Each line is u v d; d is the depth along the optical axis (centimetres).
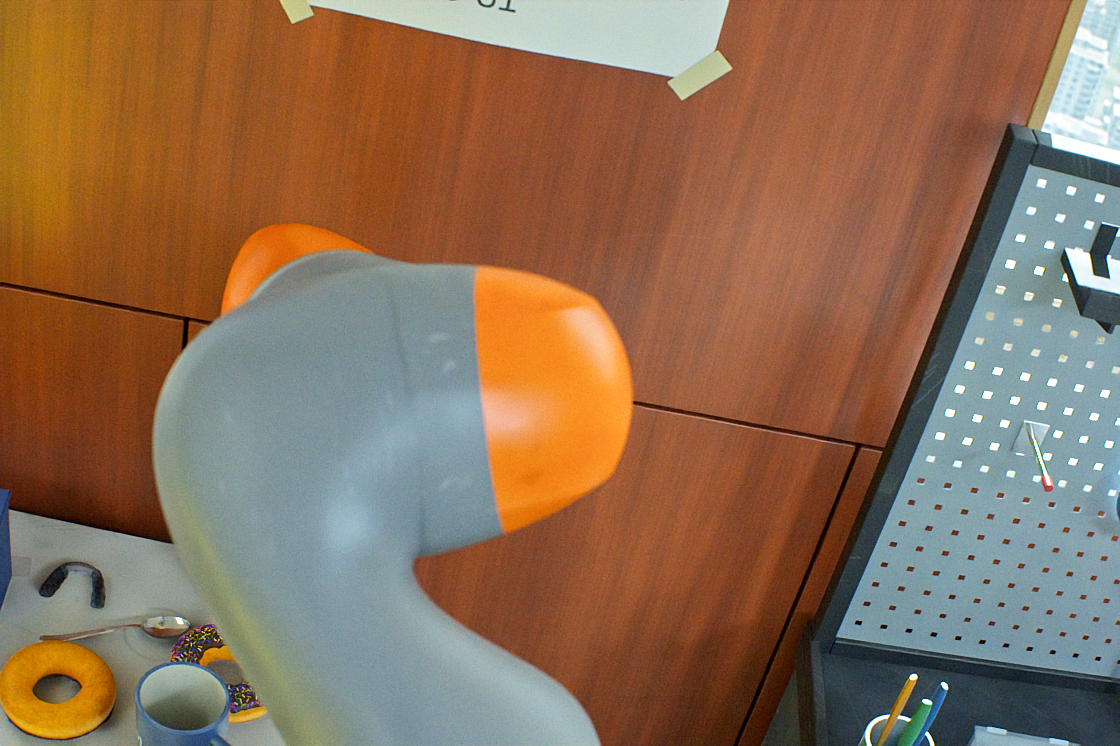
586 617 158.0
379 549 69.9
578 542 152.1
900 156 125.9
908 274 132.4
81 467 150.2
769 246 131.7
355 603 68.6
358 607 68.6
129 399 144.8
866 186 127.7
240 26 122.1
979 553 143.2
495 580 155.7
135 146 129.0
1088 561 143.2
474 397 70.0
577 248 132.8
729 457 145.0
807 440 143.4
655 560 153.0
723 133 125.7
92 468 150.1
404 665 68.3
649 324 137.0
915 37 119.6
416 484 70.0
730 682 162.6
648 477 146.9
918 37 119.6
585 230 131.8
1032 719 148.3
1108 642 157.1
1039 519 140.5
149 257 135.5
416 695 68.0
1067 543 142.0
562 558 153.4
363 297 71.4
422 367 69.7
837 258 132.0
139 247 134.9
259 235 109.2
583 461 73.3
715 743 168.4
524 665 72.8
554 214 131.0
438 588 156.7
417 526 71.3
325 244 108.9
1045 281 125.5
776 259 132.4
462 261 134.2
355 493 69.1
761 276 133.5
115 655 139.1
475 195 130.3
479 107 125.5
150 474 150.1
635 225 131.2
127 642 140.6
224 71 124.6
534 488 72.2
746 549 151.6
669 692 163.9
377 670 68.0
